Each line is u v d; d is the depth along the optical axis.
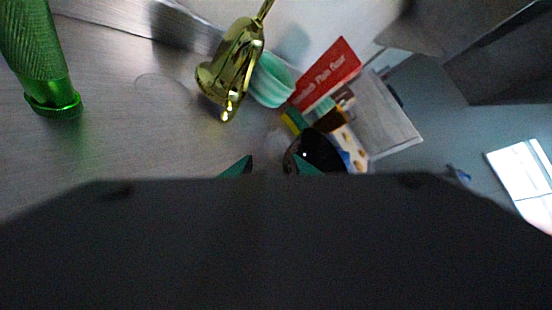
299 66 0.557
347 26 0.482
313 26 0.403
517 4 0.244
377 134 0.918
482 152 1.639
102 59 0.140
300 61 0.530
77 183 0.094
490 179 1.647
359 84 0.905
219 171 0.176
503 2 0.265
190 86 0.206
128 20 0.163
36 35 0.062
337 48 0.319
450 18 0.421
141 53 0.175
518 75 1.226
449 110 1.729
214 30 0.231
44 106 0.090
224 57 0.164
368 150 0.972
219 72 0.177
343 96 0.751
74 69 0.120
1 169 0.073
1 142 0.077
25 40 0.060
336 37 0.508
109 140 0.117
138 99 0.148
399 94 1.987
